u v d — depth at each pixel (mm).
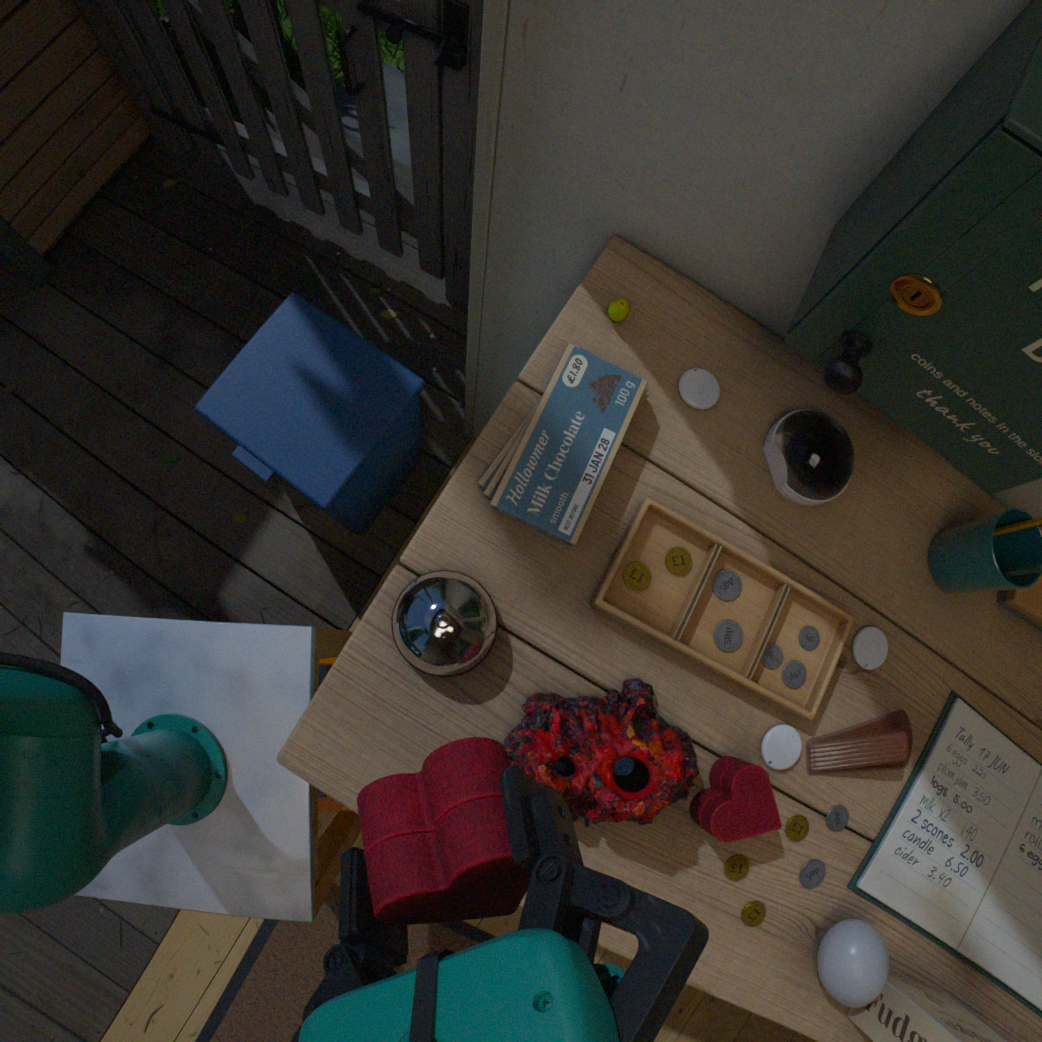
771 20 330
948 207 254
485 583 534
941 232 268
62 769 377
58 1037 1155
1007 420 343
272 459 1021
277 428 1031
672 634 524
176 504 1405
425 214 1254
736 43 358
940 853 512
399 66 2035
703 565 540
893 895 501
